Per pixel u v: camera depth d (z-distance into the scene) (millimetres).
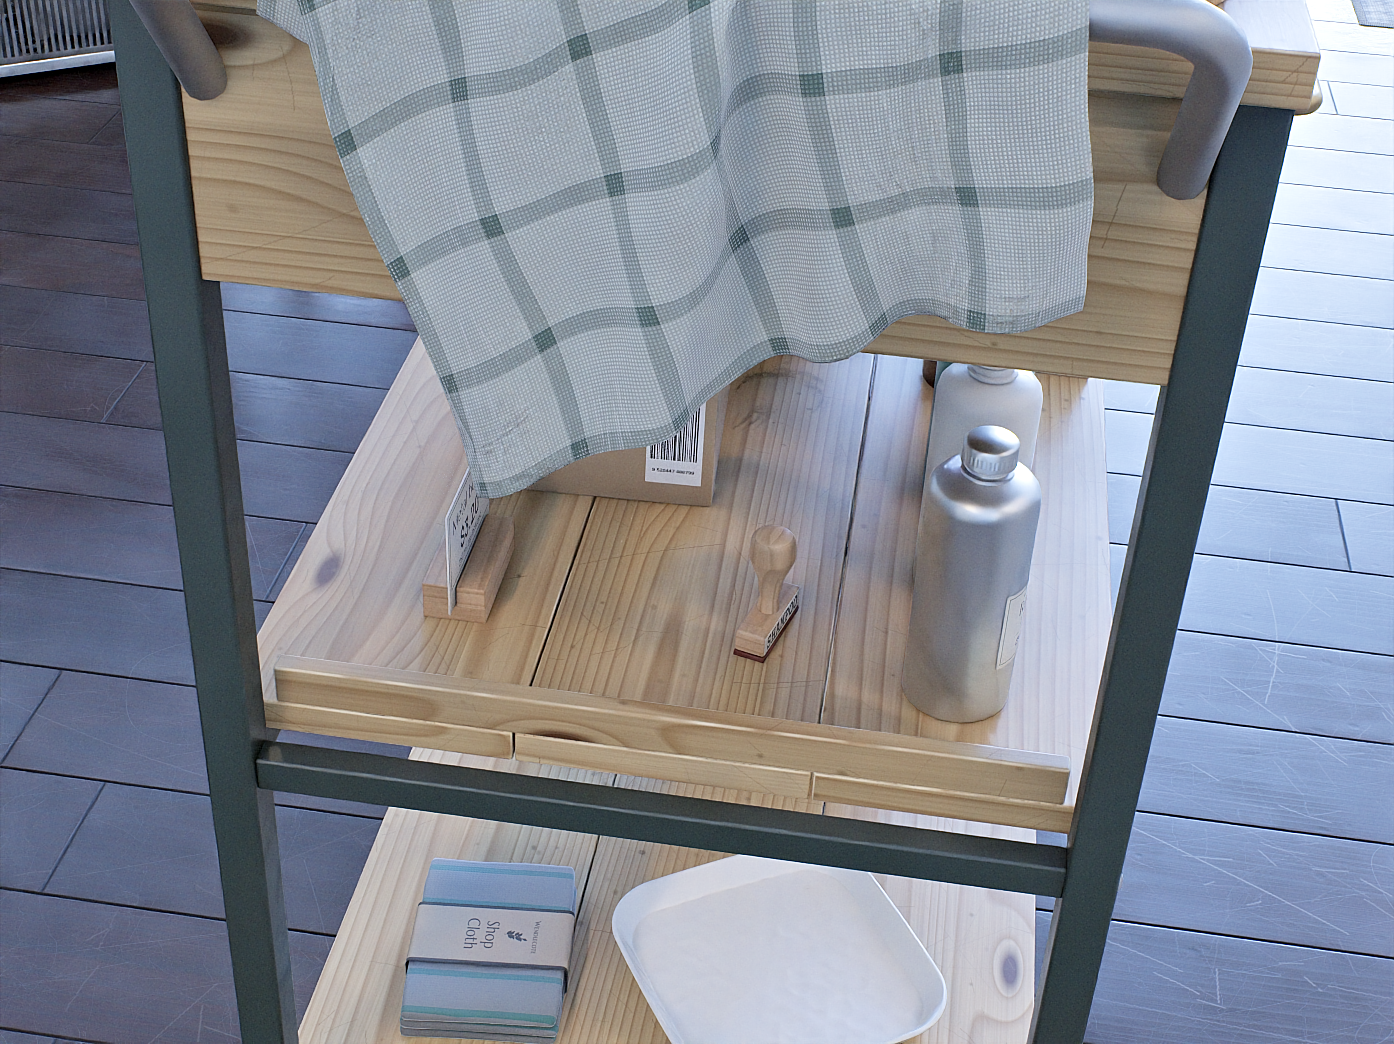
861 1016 1235
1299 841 1606
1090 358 796
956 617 969
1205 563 1918
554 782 987
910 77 659
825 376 1284
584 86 681
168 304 843
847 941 1286
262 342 2188
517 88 674
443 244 719
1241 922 1529
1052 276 690
